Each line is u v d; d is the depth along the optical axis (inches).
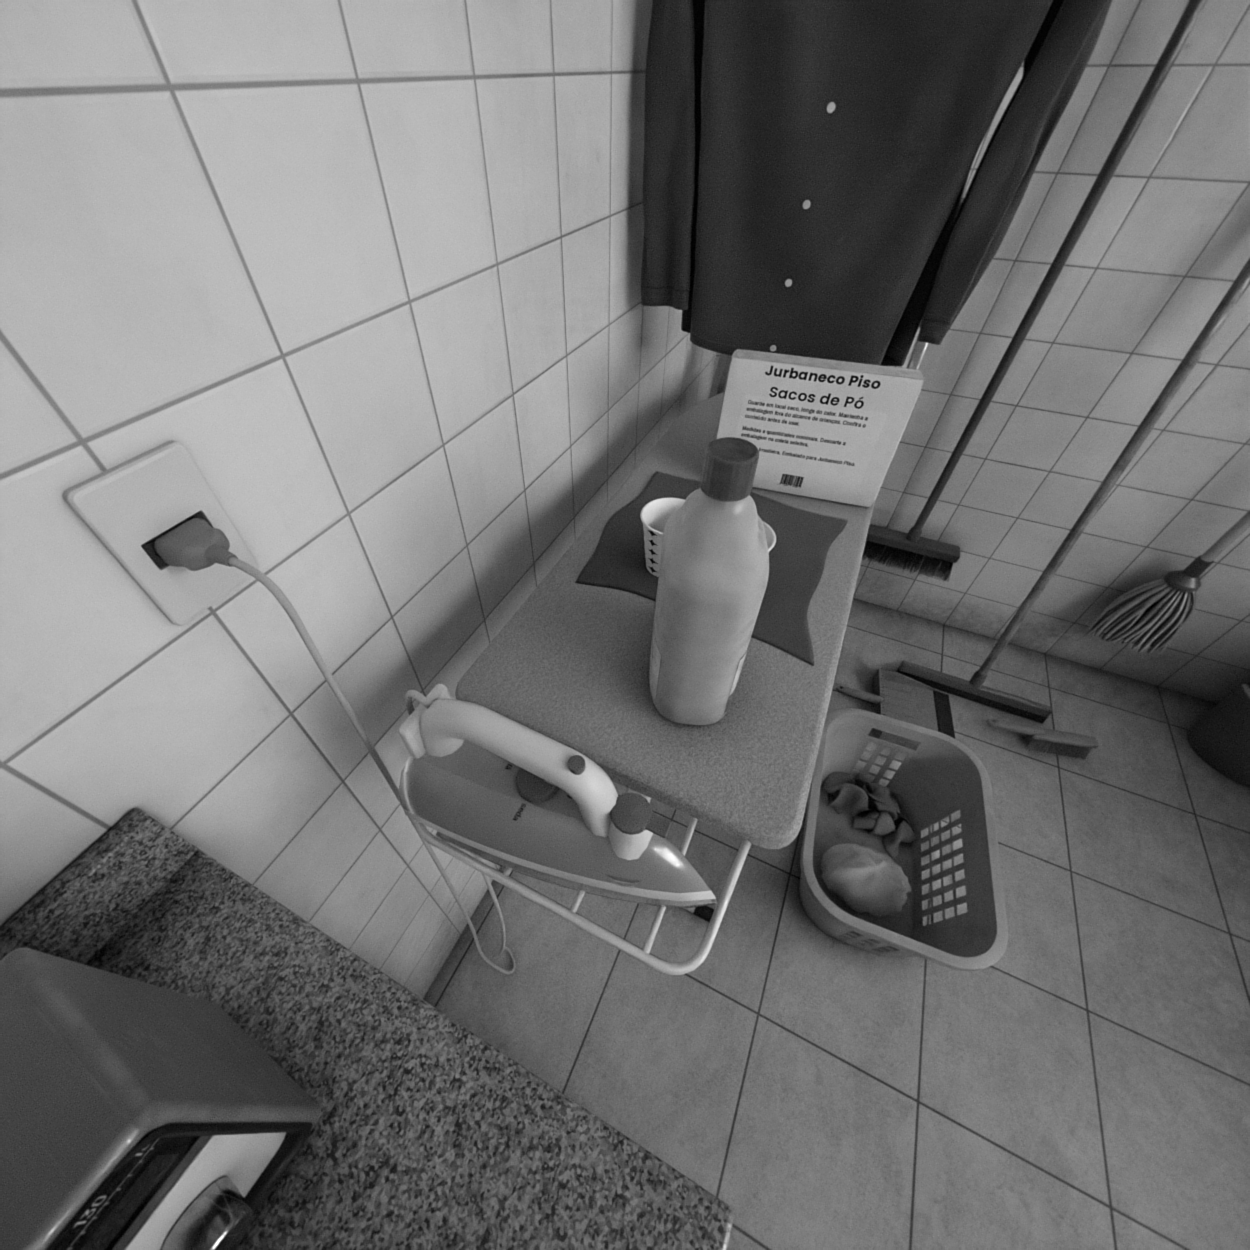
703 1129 38.07
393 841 31.35
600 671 23.55
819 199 27.79
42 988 9.39
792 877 49.79
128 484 13.49
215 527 15.81
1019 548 61.29
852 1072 40.16
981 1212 35.24
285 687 20.48
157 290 13.02
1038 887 49.06
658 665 20.09
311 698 21.87
